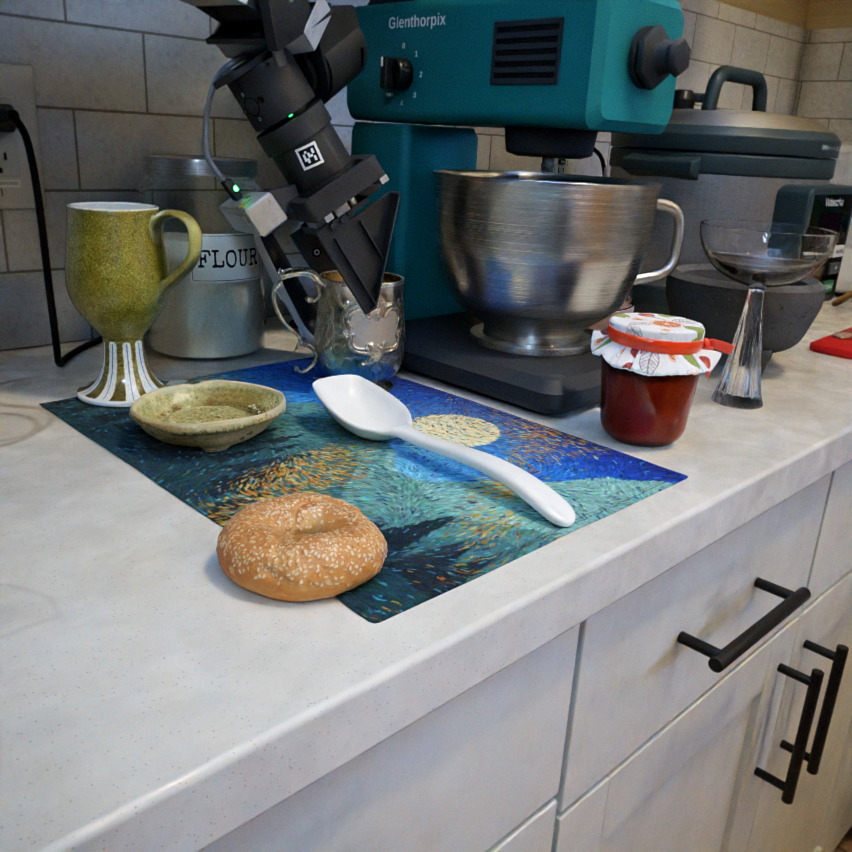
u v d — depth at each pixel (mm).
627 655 569
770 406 776
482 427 672
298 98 643
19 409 658
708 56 1559
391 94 815
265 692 344
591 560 469
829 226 1046
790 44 1769
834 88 1789
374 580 433
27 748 307
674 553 537
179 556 449
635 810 680
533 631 438
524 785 514
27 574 423
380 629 393
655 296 1080
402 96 805
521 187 687
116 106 829
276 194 669
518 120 716
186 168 755
